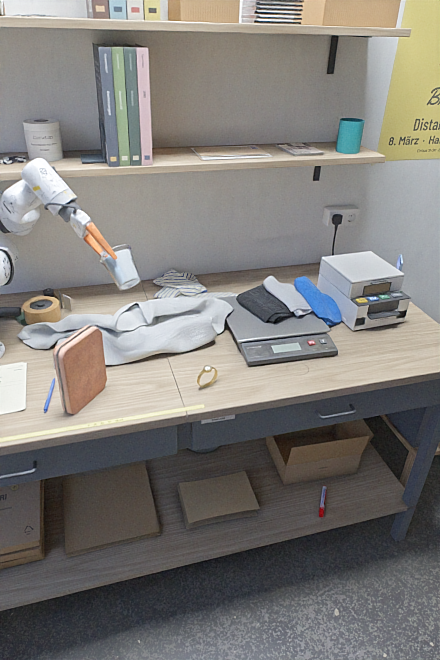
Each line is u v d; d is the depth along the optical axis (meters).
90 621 1.694
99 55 1.274
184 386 1.354
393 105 1.816
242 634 1.672
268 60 1.618
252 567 1.877
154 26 1.270
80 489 1.866
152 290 1.820
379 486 1.940
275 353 1.455
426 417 1.864
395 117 1.842
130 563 1.639
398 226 2.101
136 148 1.418
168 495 1.876
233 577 1.841
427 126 1.897
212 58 1.569
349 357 1.492
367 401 1.460
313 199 1.925
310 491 1.910
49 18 1.202
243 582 1.826
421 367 1.459
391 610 1.754
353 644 1.655
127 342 1.485
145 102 1.361
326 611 1.745
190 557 1.663
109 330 1.498
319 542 1.975
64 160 1.477
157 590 1.792
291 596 1.787
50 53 1.444
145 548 1.687
